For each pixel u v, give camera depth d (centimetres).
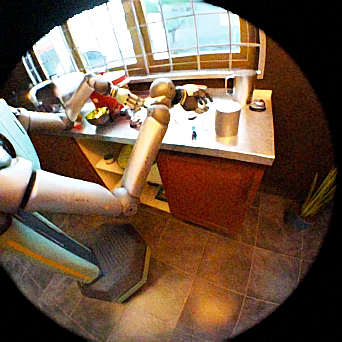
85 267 78.9
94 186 39.1
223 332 75.7
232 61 83.8
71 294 107.0
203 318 84.2
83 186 36.6
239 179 68.2
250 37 69.9
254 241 108.9
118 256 97.3
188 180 85.2
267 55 67.0
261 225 115.5
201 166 73.2
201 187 84.5
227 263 103.4
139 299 98.7
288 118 83.9
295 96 73.7
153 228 133.5
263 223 116.1
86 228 146.8
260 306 80.3
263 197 131.1
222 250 110.1
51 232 68.4
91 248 103.9
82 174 152.4
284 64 65.6
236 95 74.8
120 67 119.5
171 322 86.0
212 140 62.3
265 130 60.2
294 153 96.5
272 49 63.5
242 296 87.5
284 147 97.5
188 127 72.5
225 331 75.8
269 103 74.4
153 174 111.5
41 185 29.4
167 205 132.6
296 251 95.9
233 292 90.4
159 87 42.1
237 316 80.3
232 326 76.9
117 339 82.5
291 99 76.0
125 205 43.3
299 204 101.7
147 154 43.5
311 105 71.6
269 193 131.1
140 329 85.8
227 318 81.0
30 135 144.9
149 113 43.3
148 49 100.4
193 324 83.0
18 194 25.6
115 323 90.1
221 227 105.1
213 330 78.0
